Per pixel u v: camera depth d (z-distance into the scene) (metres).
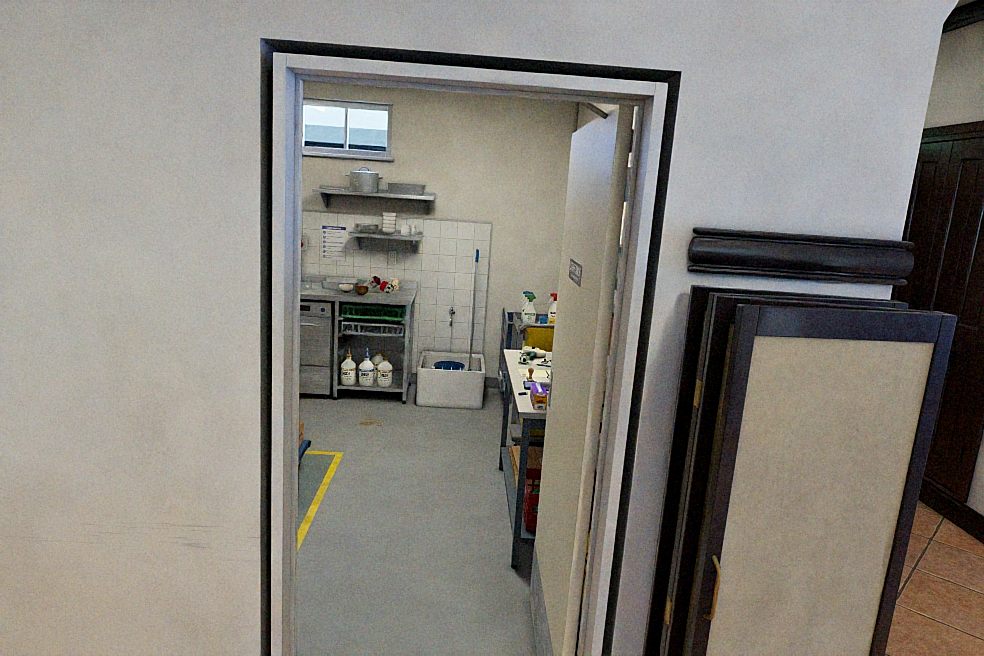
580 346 2.017
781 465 1.361
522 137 5.592
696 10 1.489
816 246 1.589
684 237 1.593
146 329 1.595
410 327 5.808
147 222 1.544
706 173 1.563
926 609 3.034
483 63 1.587
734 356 1.293
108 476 1.667
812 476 1.377
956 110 4.133
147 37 1.463
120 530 1.698
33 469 1.657
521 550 3.298
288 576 1.804
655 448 1.700
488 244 5.757
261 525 1.717
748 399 1.319
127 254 1.557
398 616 2.725
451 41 1.486
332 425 4.817
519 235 5.758
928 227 4.311
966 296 3.971
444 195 5.668
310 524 3.407
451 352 5.942
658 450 1.702
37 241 1.545
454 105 5.521
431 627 2.671
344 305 5.250
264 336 1.642
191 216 1.545
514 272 5.822
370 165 5.597
